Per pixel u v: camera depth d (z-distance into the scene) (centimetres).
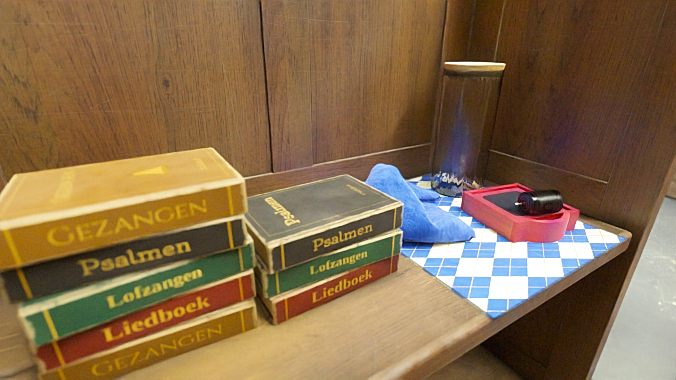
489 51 67.9
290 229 34.5
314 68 56.0
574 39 55.6
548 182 63.2
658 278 117.8
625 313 102.5
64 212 23.9
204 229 29.1
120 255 26.7
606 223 55.9
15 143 39.8
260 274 35.8
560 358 68.1
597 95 54.4
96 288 26.1
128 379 29.7
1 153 39.4
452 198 64.5
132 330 29.1
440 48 68.6
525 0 60.8
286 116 55.7
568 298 64.8
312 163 61.8
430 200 63.7
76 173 30.9
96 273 26.3
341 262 37.6
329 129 61.3
